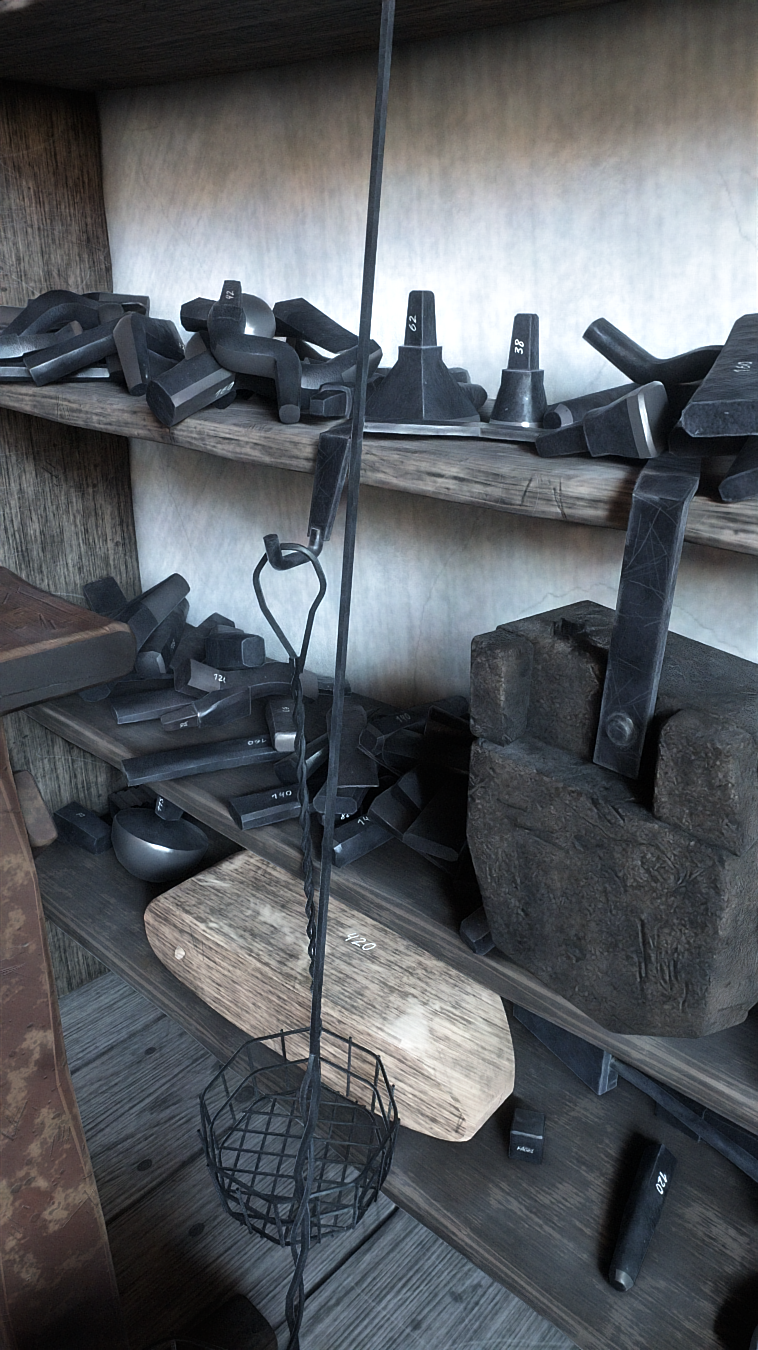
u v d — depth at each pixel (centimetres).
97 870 112.6
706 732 40.3
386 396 58.2
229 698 88.2
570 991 47.9
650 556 41.7
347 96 78.5
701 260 62.8
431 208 76.0
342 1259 93.1
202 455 105.2
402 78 74.4
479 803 49.5
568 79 65.4
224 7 62.6
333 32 68.8
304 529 97.1
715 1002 42.1
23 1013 58.3
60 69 85.6
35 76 89.9
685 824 41.3
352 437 43.1
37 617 47.0
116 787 125.2
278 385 60.4
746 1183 73.1
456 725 72.0
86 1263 66.2
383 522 89.3
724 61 58.4
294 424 61.1
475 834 50.5
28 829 57.8
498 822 48.8
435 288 77.9
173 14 64.6
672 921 42.2
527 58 67.0
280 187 86.3
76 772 119.9
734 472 39.4
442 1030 76.7
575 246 68.6
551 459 49.4
